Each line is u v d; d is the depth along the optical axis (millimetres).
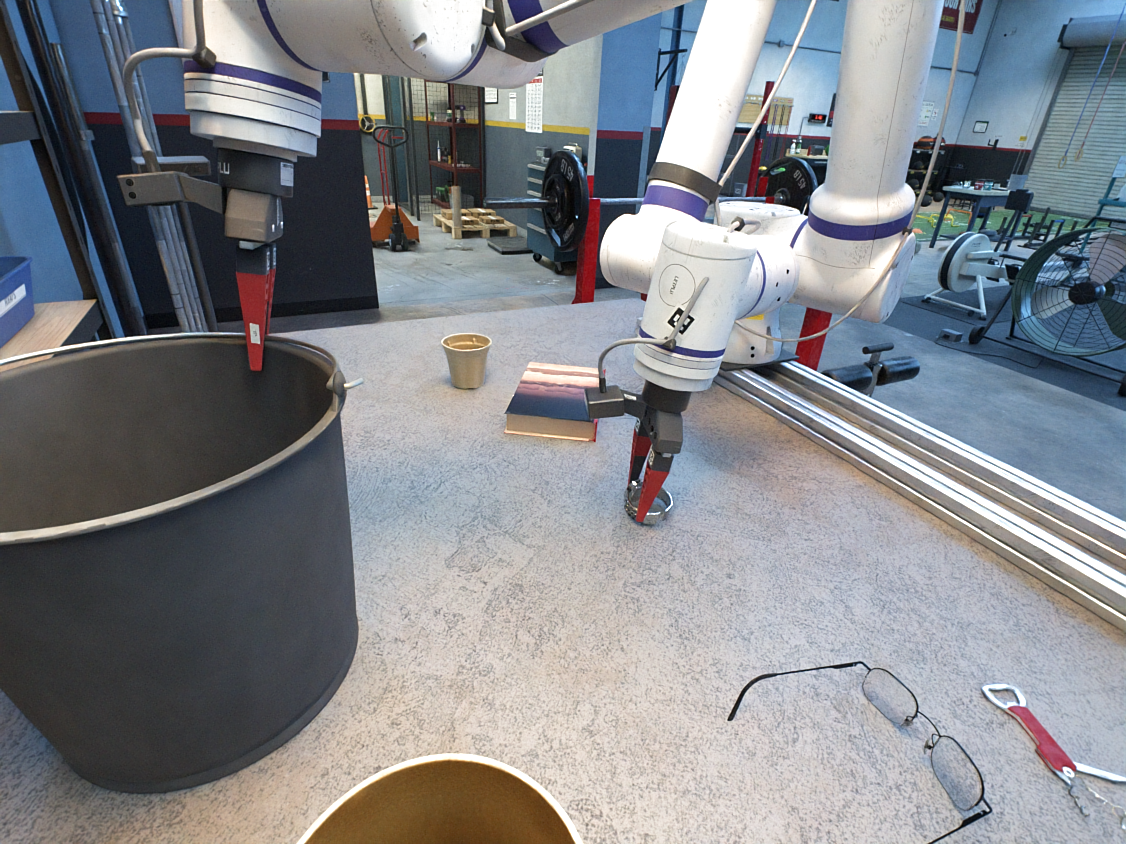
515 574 646
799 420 980
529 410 924
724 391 1117
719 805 435
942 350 4062
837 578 663
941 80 13230
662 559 680
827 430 922
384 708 493
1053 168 12599
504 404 1023
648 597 624
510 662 542
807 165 3058
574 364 1203
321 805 421
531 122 6327
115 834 396
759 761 467
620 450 899
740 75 701
